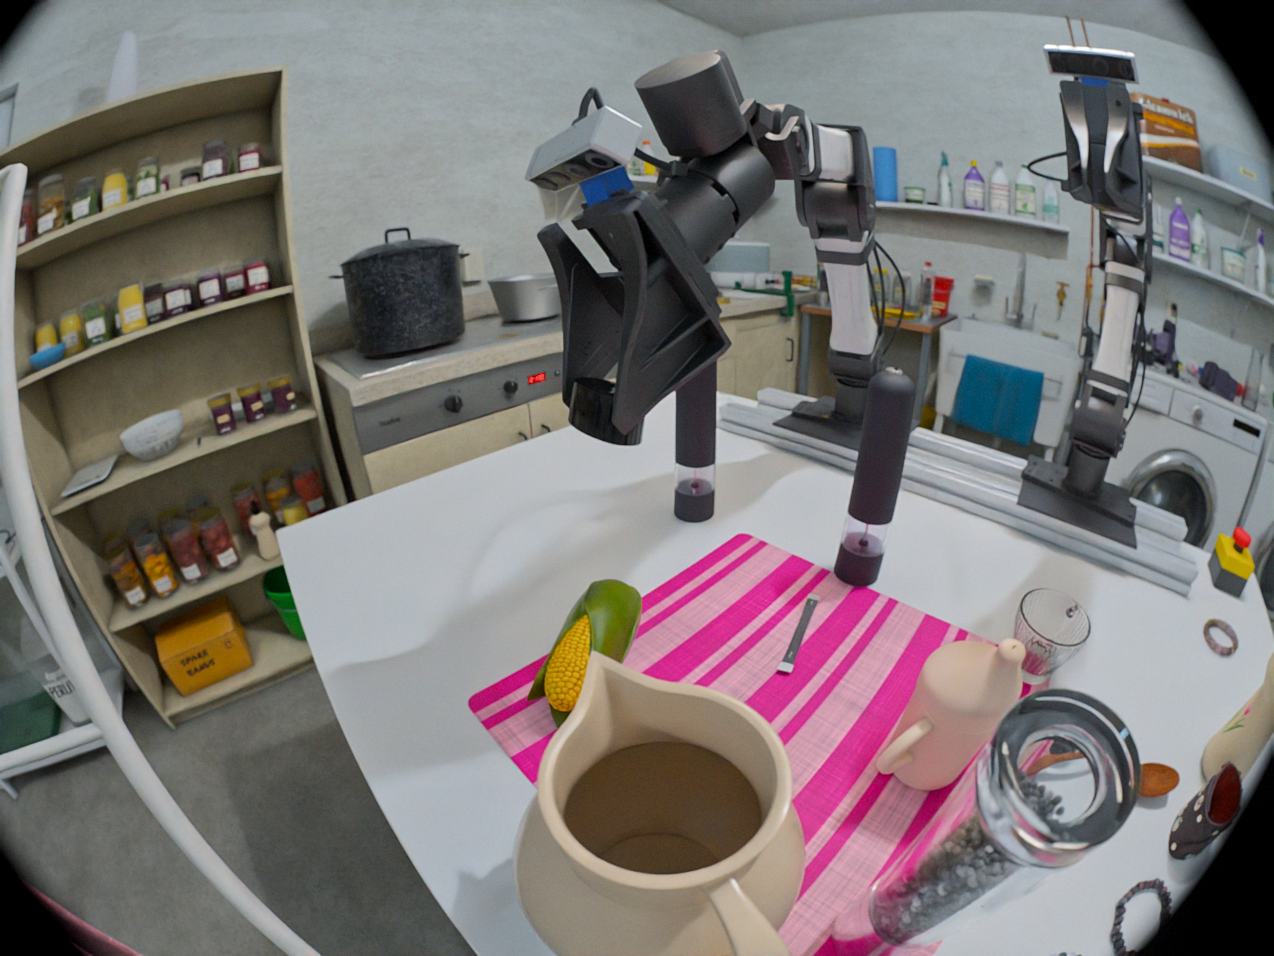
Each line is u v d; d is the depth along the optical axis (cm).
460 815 27.4
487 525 63.3
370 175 134.3
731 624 44.5
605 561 55.3
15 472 8.6
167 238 96.3
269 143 107.9
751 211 30.5
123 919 33.8
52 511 69.3
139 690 109.1
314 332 137.6
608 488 71.1
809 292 215.4
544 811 13.8
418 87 132.5
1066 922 10.4
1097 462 44.0
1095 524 42.2
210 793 83.6
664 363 28.2
